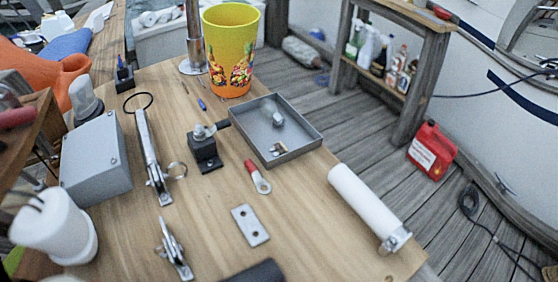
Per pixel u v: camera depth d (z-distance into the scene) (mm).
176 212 258
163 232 239
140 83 438
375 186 1370
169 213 256
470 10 1239
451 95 1703
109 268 190
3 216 160
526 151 1142
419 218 1210
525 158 1157
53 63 431
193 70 465
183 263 207
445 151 1316
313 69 2253
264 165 308
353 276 215
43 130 288
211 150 301
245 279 172
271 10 2355
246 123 365
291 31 2635
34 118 201
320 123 1733
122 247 215
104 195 250
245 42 335
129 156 310
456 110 1699
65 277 98
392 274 213
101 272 183
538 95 1007
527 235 1018
